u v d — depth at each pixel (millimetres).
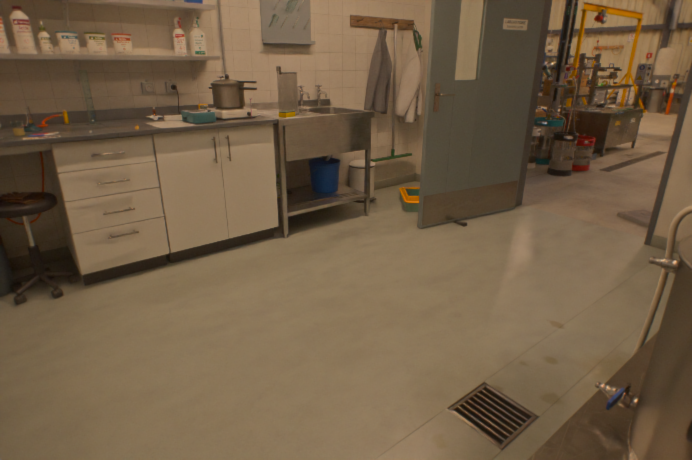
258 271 2803
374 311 2360
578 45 8957
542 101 6800
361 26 3925
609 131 6233
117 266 2697
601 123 6237
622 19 12630
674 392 755
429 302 2452
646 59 12392
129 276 2728
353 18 3846
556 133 5124
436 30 3023
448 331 2188
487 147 3605
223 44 3201
